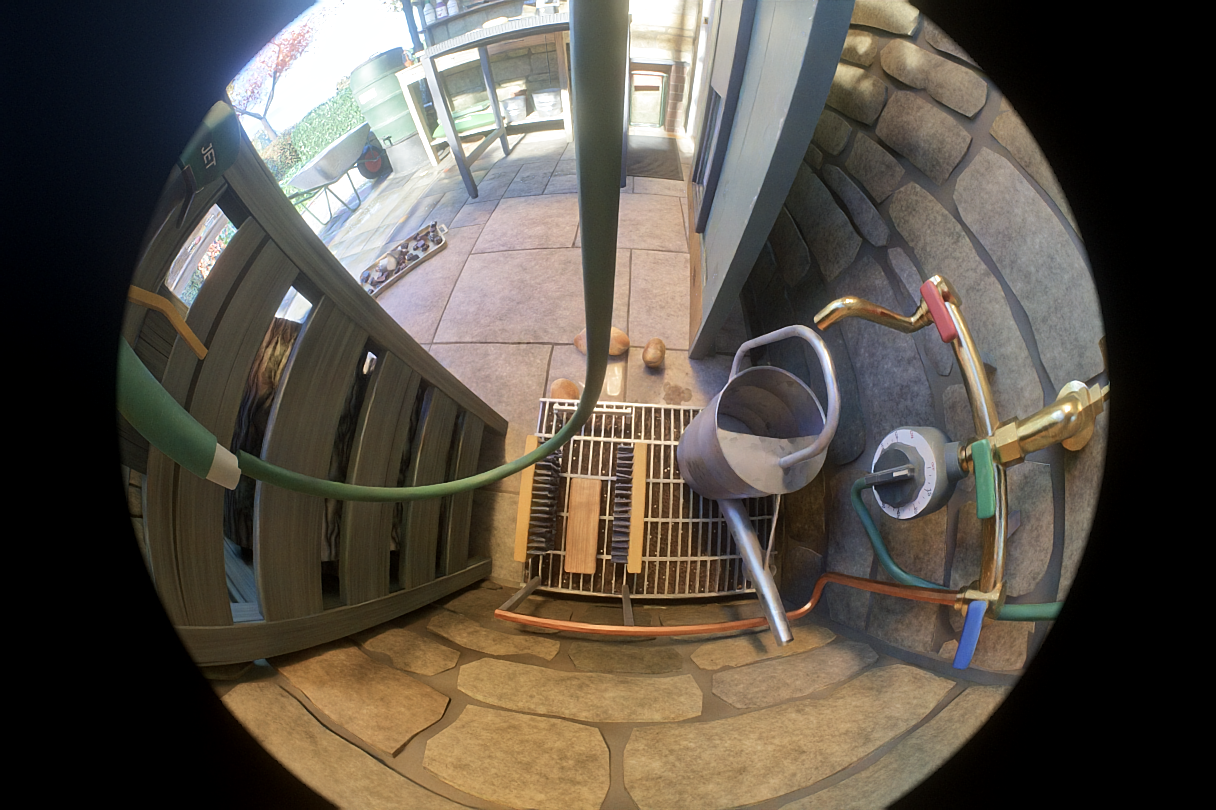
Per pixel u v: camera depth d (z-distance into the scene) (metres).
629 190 1.163
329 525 0.208
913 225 0.208
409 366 0.350
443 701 0.148
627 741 0.140
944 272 0.177
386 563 0.275
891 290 0.288
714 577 0.519
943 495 0.136
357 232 1.221
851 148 0.278
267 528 0.113
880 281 0.308
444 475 0.450
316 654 0.109
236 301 0.084
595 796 0.065
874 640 0.201
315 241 0.155
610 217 0.093
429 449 0.407
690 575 0.524
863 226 0.313
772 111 0.223
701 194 0.822
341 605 0.179
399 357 0.326
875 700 0.092
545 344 0.850
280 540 0.125
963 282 0.148
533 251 1.003
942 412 0.207
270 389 0.164
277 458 0.140
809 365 0.532
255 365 0.151
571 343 0.850
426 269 1.003
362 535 0.243
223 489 0.073
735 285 0.508
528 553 0.439
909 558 0.208
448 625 0.318
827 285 0.460
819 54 0.097
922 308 0.167
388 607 0.253
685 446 0.537
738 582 0.512
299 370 0.169
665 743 0.126
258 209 0.075
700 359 0.800
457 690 0.179
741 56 0.257
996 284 0.100
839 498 0.395
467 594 0.472
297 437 0.167
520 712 0.170
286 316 1.004
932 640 0.111
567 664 0.290
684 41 0.893
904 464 0.169
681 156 1.344
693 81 1.134
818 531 0.443
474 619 0.380
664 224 1.056
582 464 0.614
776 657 0.268
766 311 0.738
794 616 0.289
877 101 0.154
